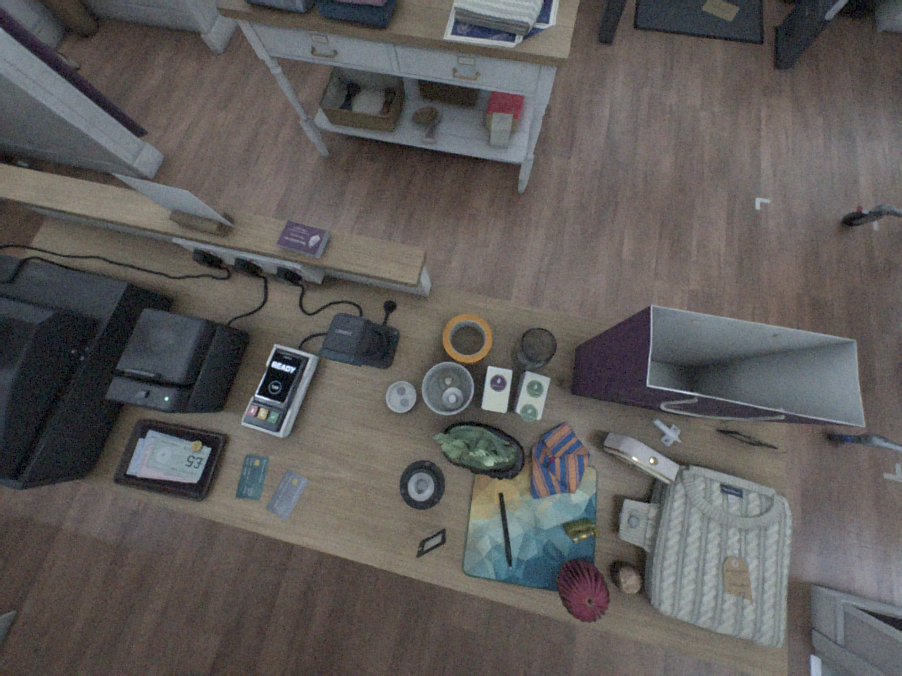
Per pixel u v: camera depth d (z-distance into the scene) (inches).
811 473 57.28
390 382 27.06
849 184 71.81
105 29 89.66
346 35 47.71
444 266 69.07
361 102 70.93
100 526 57.80
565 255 69.06
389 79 69.31
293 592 54.53
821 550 54.28
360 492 24.97
